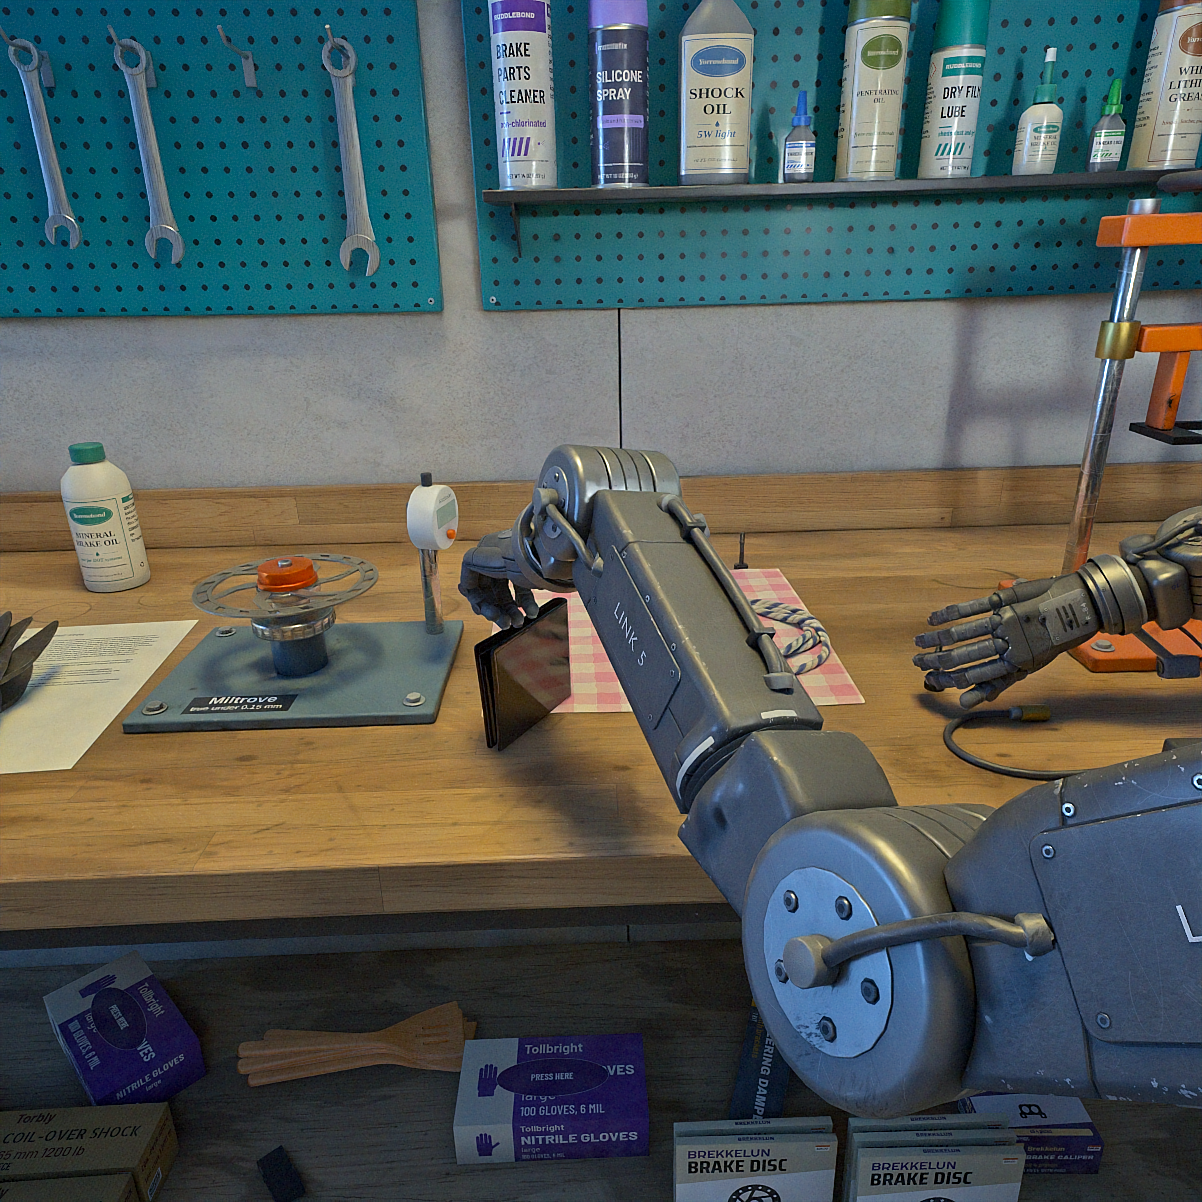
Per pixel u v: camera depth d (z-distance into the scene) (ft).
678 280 3.611
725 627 1.362
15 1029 4.396
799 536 3.970
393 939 4.921
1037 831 0.803
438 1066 4.080
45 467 3.917
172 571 3.712
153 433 3.871
